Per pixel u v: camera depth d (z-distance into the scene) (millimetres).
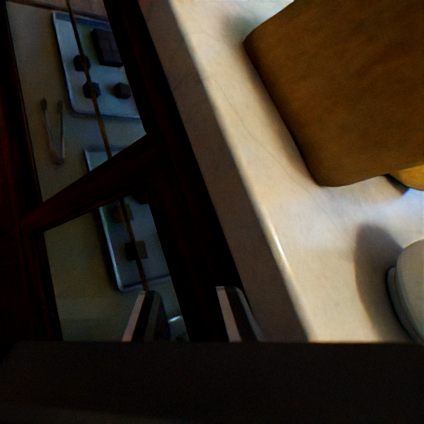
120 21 325
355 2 173
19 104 612
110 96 786
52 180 626
